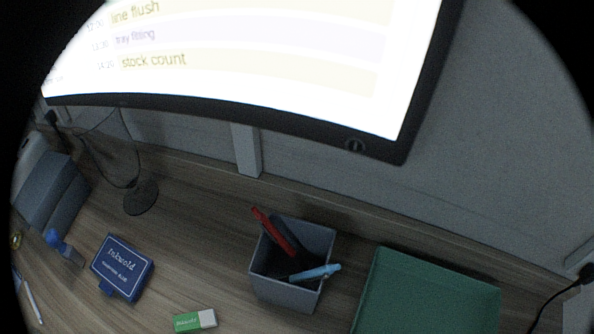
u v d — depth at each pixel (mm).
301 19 110
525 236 301
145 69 158
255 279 278
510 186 251
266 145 338
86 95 196
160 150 395
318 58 128
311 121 169
